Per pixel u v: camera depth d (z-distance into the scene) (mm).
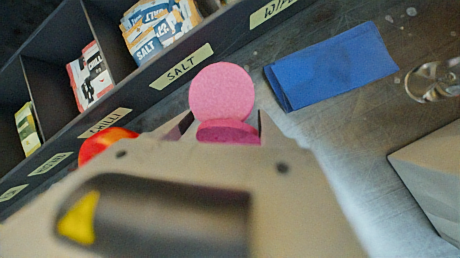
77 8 162
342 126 149
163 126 115
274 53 167
